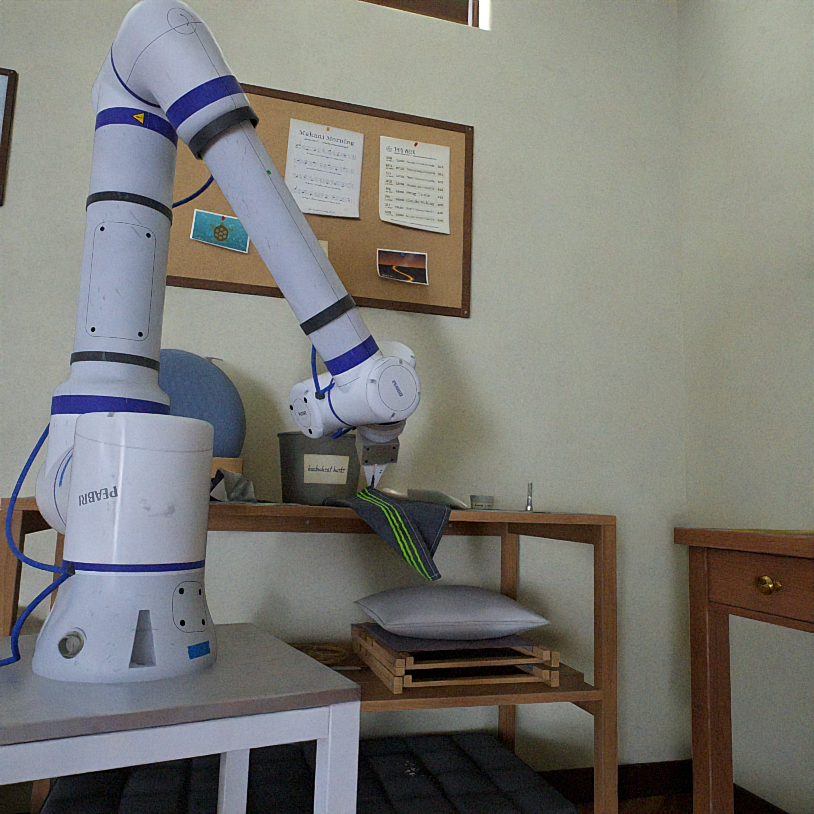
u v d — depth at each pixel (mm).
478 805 1420
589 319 2191
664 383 2240
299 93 2013
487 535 1979
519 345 2114
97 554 754
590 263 2216
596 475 2134
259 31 2001
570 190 2227
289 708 700
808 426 1777
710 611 1407
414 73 2122
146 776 1506
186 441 802
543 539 2062
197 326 1858
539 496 2074
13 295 1743
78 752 608
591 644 2065
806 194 1833
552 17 2285
